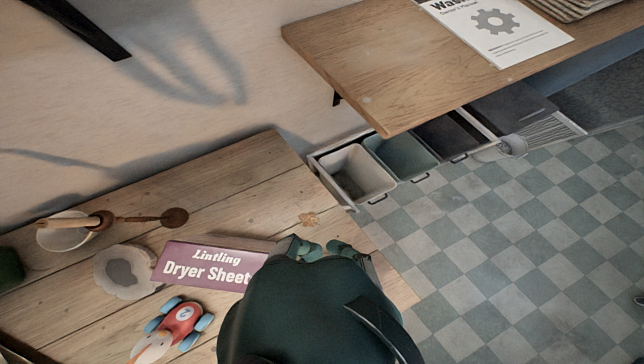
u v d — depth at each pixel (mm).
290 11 240
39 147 258
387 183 839
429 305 1141
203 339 332
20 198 327
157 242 374
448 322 1119
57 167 301
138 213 389
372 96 223
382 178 847
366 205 1301
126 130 295
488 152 1284
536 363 1074
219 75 278
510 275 1200
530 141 1300
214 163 423
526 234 1274
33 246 367
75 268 358
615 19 271
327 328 69
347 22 256
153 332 283
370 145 982
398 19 260
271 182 415
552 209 1327
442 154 1045
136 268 345
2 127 217
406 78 232
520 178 1386
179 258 272
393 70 235
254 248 301
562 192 1364
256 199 403
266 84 336
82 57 191
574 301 1168
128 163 366
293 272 94
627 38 631
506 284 1185
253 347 67
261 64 293
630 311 1160
